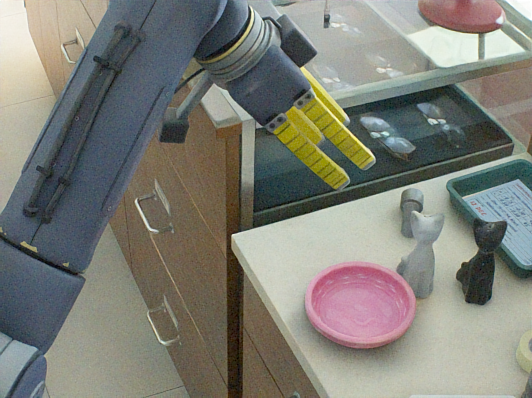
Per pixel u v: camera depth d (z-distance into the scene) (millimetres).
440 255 1054
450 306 989
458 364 922
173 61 639
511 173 1159
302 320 970
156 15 626
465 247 1065
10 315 595
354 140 750
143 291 1868
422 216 951
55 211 613
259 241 1066
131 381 1823
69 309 641
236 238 1069
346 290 995
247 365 1225
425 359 928
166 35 629
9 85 2687
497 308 987
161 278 1639
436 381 904
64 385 1805
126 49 617
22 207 607
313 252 1054
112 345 1898
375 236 1078
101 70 622
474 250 1061
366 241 1070
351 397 888
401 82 1111
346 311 970
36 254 609
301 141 733
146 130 639
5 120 2540
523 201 1123
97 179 622
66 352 1876
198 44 669
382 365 921
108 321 1951
